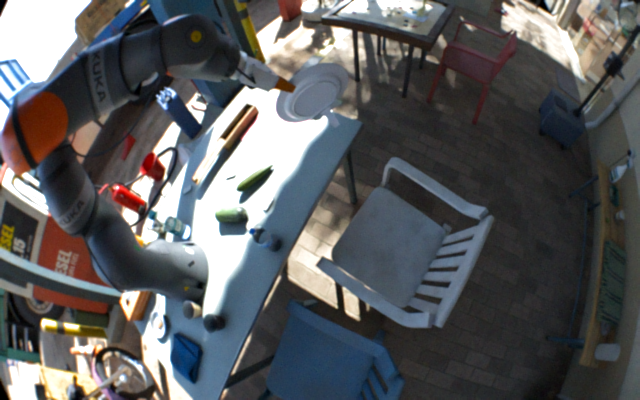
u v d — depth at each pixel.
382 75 2.103
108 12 0.878
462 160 1.735
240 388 1.108
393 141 1.799
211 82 1.561
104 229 0.317
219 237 0.754
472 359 1.197
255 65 0.439
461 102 1.976
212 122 1.752
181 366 0.524
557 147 1.813
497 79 2.142
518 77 2.189
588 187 1.646
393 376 0.582
